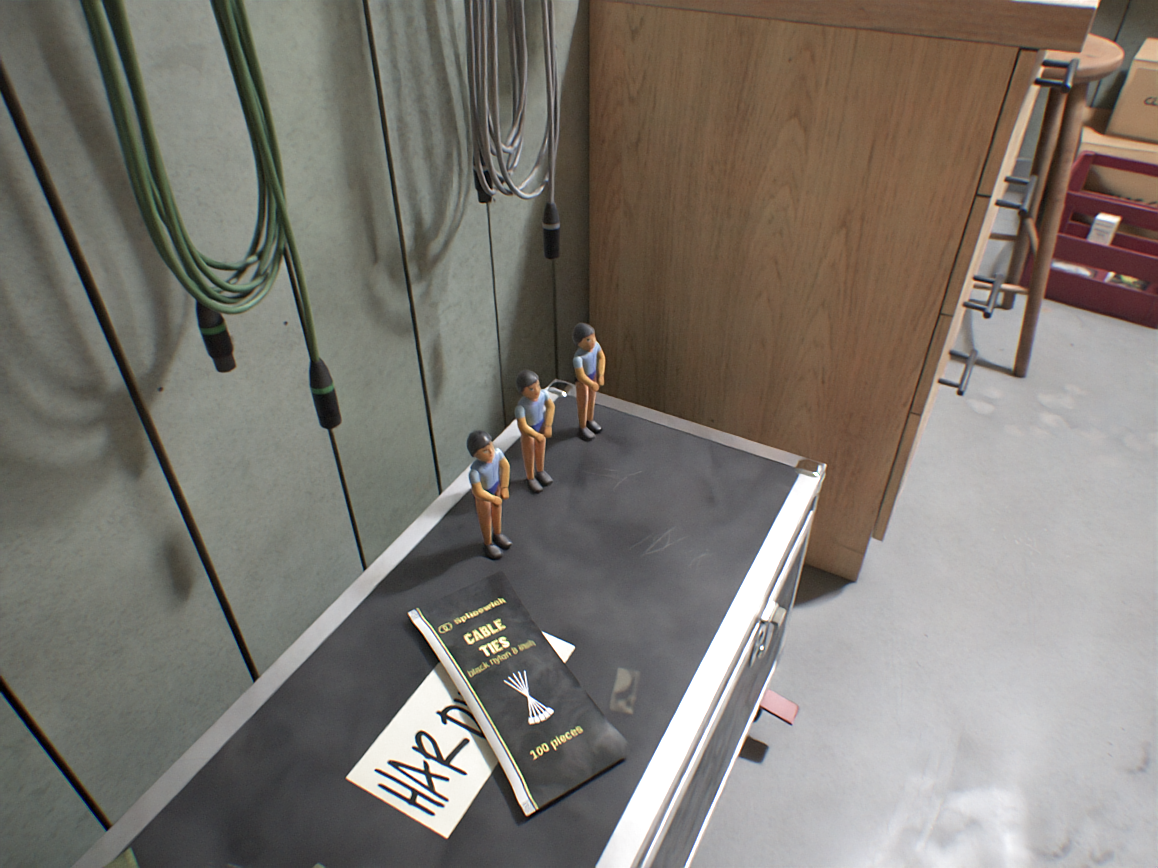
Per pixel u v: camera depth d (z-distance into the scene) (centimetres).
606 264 130.6
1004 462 166.1
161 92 60.8
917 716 122.1
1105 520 153.2
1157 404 180.5
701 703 71.8
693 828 89.5
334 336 85.3
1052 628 134.2
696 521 89.2
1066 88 103.7
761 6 98.6
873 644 132.1
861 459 127.6
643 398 142.6
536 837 63.0
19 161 53.8
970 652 130.8
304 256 78.2
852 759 116.9
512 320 116.8
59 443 62.1
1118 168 219.1
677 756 68.0
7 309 55.9
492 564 84.6
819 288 115.2
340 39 74.2
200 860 61.9
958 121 95.2
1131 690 125.2
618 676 74.1
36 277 57.0
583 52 111.6
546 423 89.1
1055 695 124.6
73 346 60.8
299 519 88.9
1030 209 192.6
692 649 76.3
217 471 76.6
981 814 110.7
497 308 112.2
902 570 144.1
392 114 82.8
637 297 131.3
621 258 128.6
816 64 99.2
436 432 107.8
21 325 57.0
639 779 66.6
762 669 103.0
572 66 110.2
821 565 143.9
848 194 106.0
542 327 125.5
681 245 122.1
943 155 98.0
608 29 109.3
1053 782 114.0
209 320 63.3
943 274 105.8
